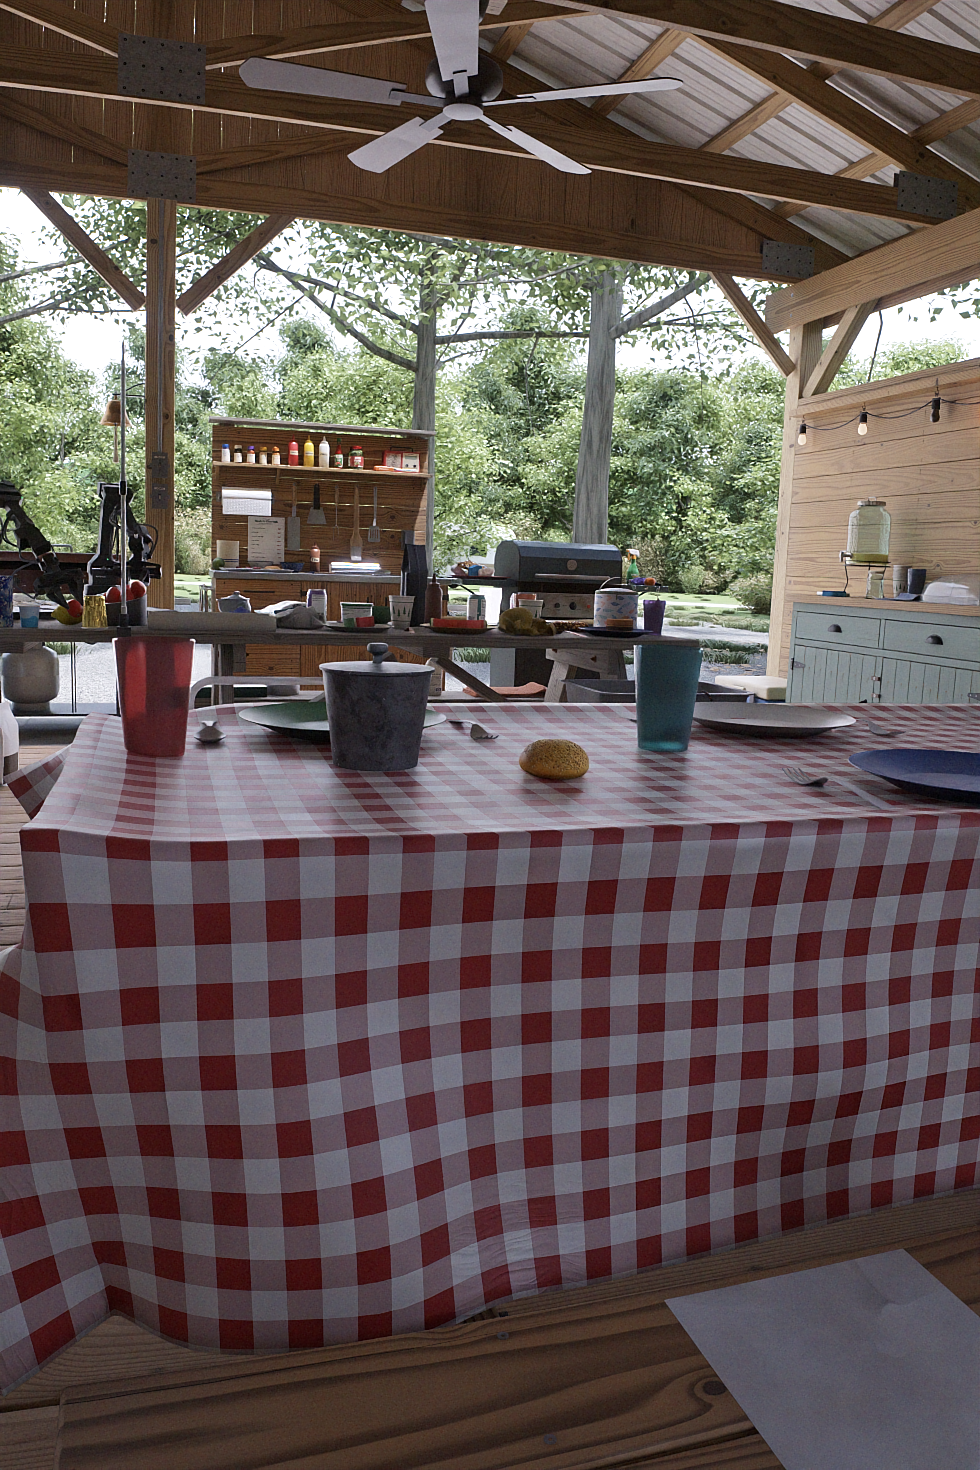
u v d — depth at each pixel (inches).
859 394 218.79
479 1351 27.76
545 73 213.84
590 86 113.64
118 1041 28.43
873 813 37.19
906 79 136.38
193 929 28.88
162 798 36.29
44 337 1085.92
